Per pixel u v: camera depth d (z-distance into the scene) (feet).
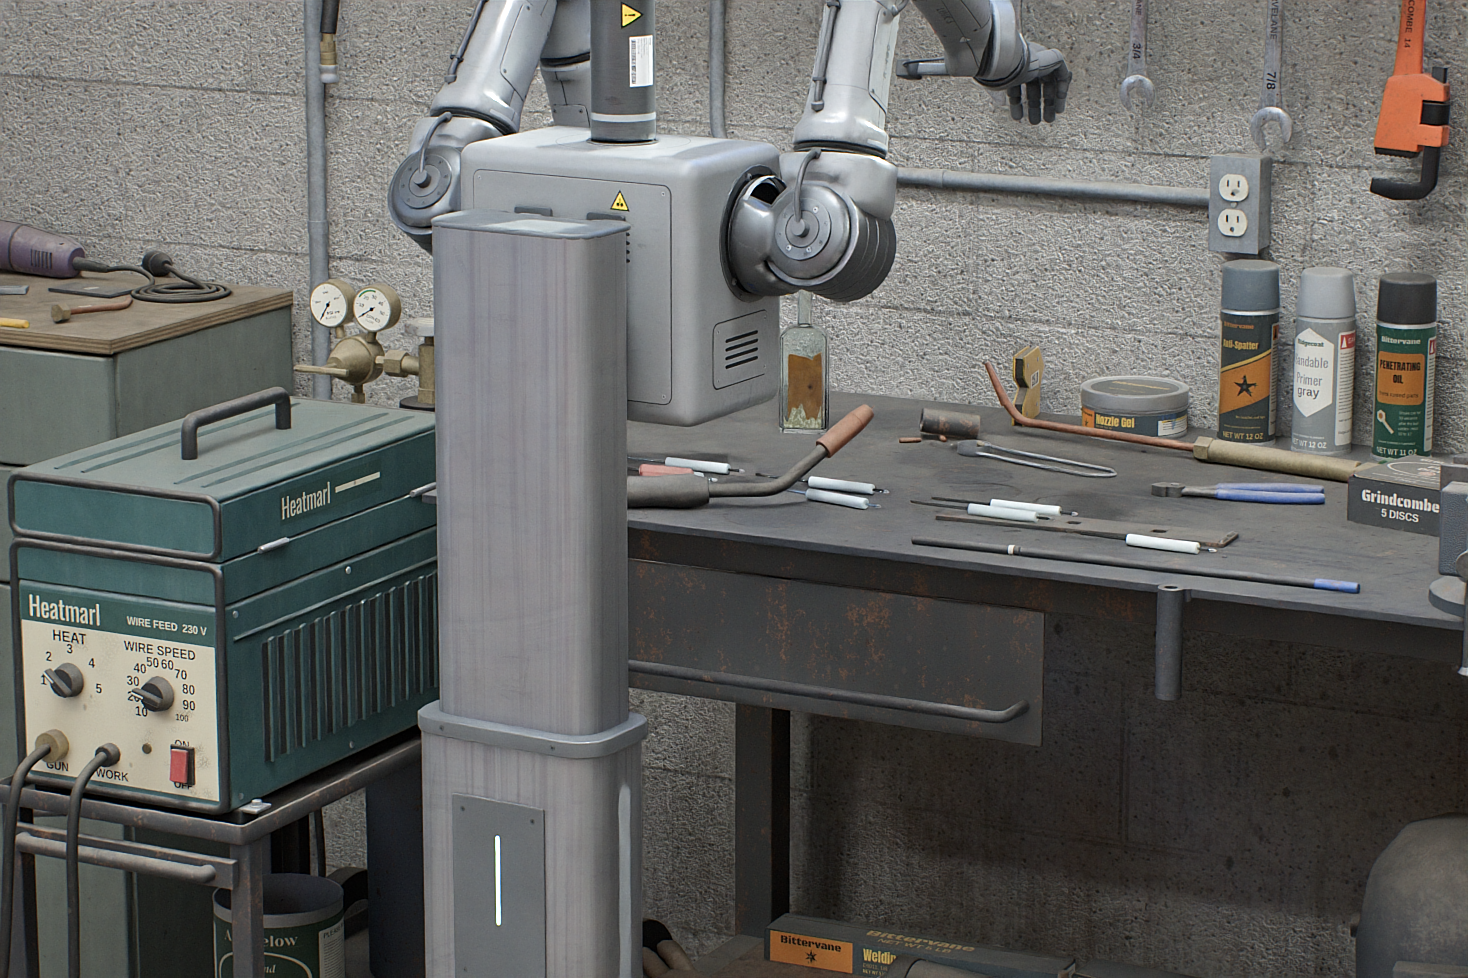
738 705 15.076
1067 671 14.919
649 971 14.206
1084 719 14.920
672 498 13.011
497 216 11.396
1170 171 14.313
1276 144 14.099
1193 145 14.249
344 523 13.774
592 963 11.512
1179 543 12.435
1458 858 12.928
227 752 13.244
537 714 11.454
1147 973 14.385
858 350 15.063
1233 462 13.685
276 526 13.387
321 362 16.165
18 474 13.423
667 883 15.964
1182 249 14.352
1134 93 14.320
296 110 16.071
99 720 13.480
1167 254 14.384
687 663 13.185
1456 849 12.972
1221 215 14.069
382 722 14.142
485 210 11.511
